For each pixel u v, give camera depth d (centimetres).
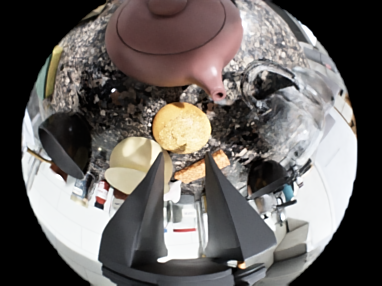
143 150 13.2
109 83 8.3
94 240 14.1
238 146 18.2
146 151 13.4
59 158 8.1
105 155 17.5
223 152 19.2
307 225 30.1
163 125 10.6
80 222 14.9
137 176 12.5
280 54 5.6
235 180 30.2
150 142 14.8
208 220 7.2
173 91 10.6
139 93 10.2
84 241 10.8
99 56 5.2
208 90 5.3
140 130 14.1
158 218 6.0
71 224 11.2
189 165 21.5
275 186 21.3
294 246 19.3
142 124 13.4
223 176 6.0
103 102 9.8
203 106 12.2
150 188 5.2
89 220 18.2
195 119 10.6
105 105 10.2
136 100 10.7
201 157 19.8
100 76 7.2
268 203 35.8
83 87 7.2
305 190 56.7
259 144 18.3
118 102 10.4
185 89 10.5
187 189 31.7
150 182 5.5
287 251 21.5
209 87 5.1
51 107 5.5
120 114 11.7
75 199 14.5
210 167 6.9
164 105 11.8
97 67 6.2
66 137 5.6
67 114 6.1
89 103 9.2
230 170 24.8
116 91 9.3
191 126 10.6
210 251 6.1
